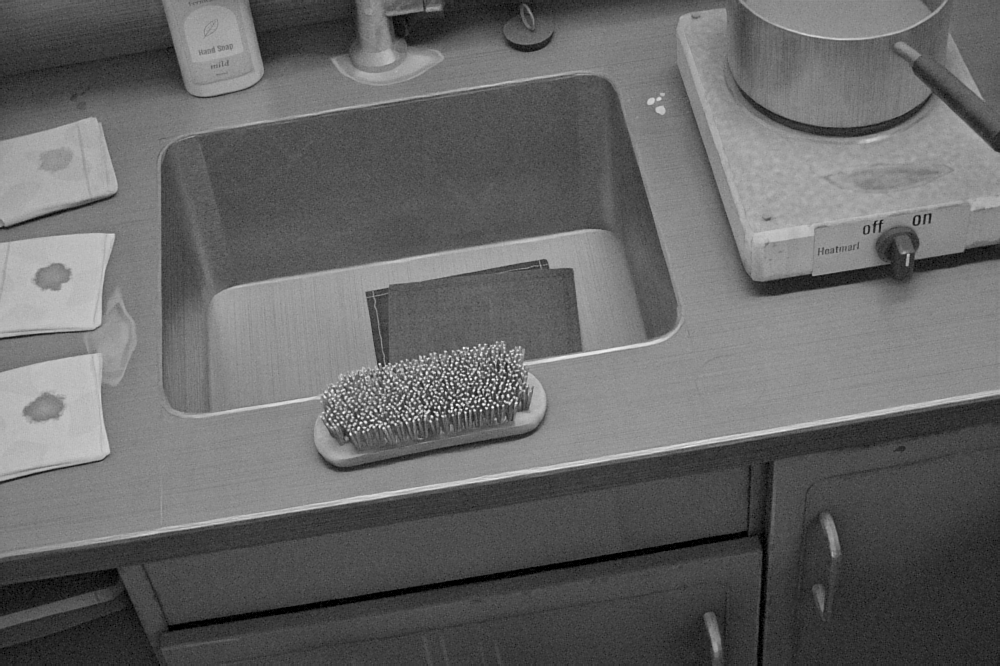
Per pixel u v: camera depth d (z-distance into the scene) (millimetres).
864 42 1268
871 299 1330
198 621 1509
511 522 1327
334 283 1652
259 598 1353
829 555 1327
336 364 1585
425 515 1269
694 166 1442
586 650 1438
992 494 1360
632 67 1531
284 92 1547
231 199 1581
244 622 1364
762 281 1330
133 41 1592
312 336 1610
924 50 1300
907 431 1279
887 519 1363
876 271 1349
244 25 1509
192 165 1542
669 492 1328
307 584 1348
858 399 1267
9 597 1500
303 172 1570
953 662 1545
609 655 1449
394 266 1661
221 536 1253
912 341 1299
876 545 1388
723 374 1293
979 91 1477
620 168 1584
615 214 1643
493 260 1655
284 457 1274
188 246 1579
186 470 1274
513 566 1369
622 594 1385
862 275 1347
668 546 1993
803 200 1304
